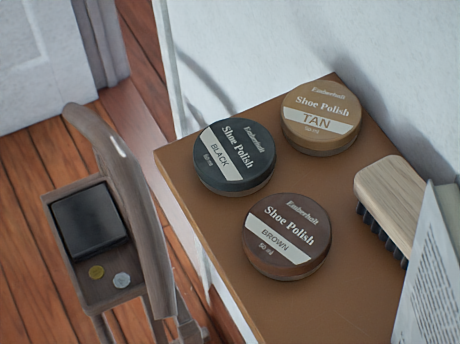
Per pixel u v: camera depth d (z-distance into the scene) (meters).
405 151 0.745
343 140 0.737
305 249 0.668
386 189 0.676
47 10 2.327
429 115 0.676
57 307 2.253
